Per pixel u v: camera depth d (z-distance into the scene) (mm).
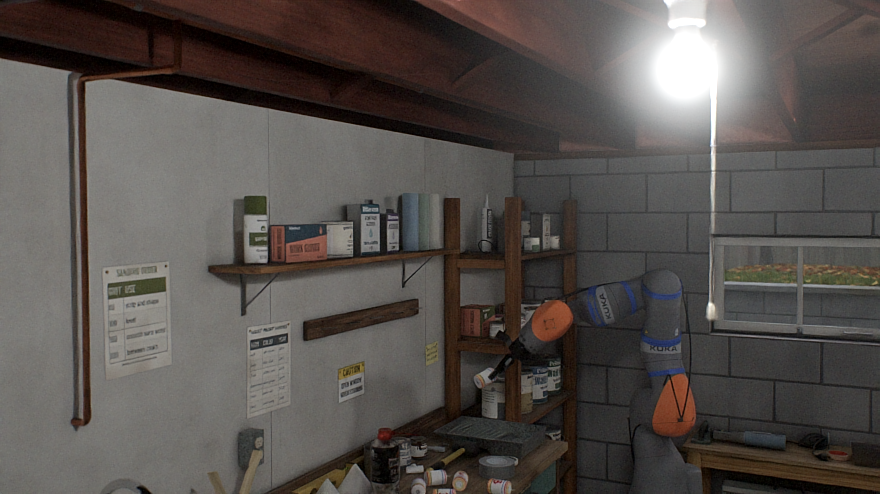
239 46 2054
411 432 3369
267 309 2543
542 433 3376
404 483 2887
